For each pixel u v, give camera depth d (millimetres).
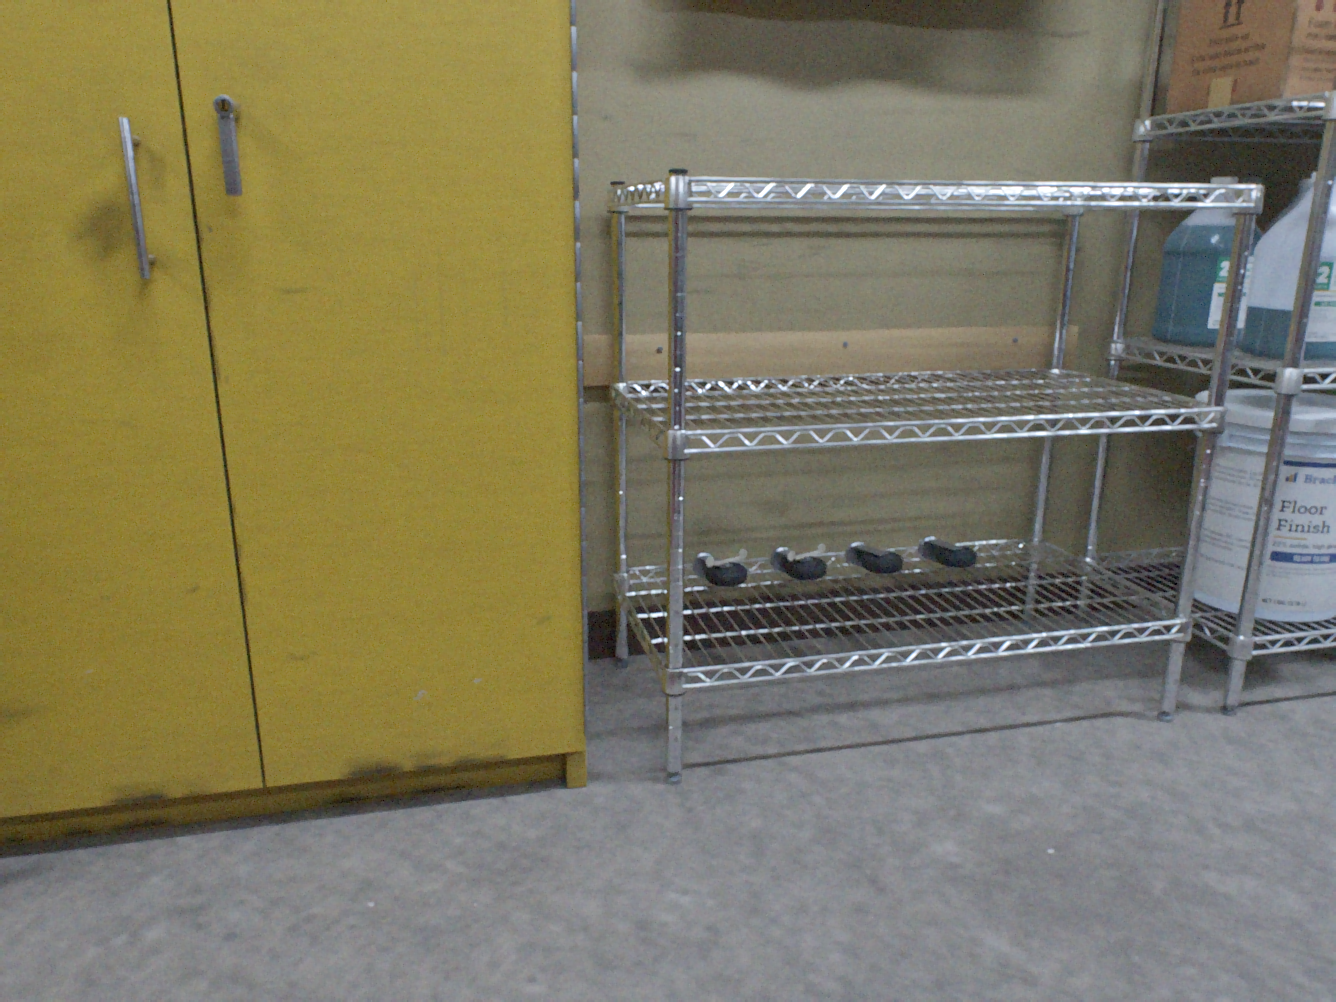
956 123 1813
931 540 1915
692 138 1712
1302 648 1706
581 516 1352
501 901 1243
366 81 1151
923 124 1799
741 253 1787
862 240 1832
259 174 1152
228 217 1156
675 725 1474
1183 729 1676
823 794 1480
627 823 1406
